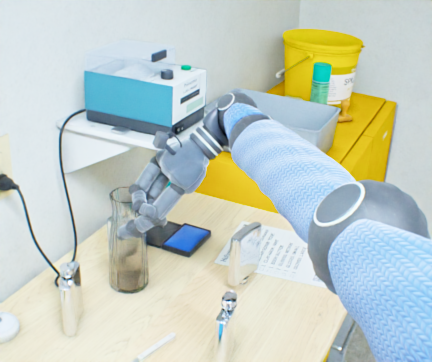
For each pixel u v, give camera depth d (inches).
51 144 47.70
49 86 45.77
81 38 47.96
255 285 48.85
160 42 59.64
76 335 41.92
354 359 89.44
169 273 49.81
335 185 24.05
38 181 47.21
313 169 26.36
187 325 43.81
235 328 43.76
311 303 46.90
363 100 87.83
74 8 46.14
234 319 39.53
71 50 47.17
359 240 19.35
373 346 16.90
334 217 21.19
